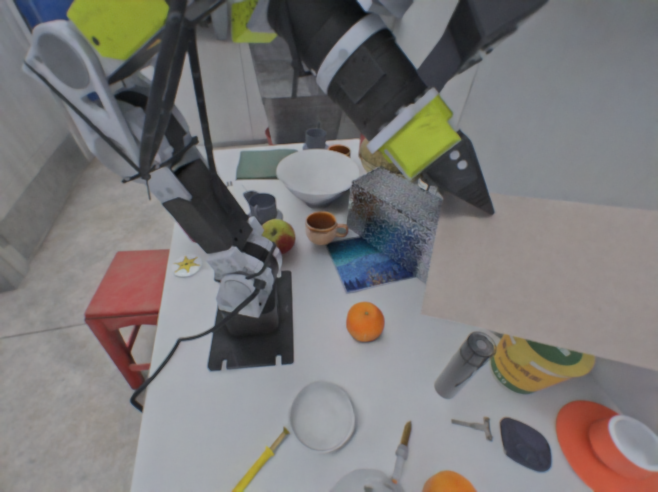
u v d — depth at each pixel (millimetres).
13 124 1538
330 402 417
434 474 372
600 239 203
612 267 200
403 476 369
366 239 648
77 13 207
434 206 549
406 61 195
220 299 424
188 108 2171
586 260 205
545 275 212
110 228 1721
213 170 302
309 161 755
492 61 568
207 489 354
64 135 1942
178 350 470
